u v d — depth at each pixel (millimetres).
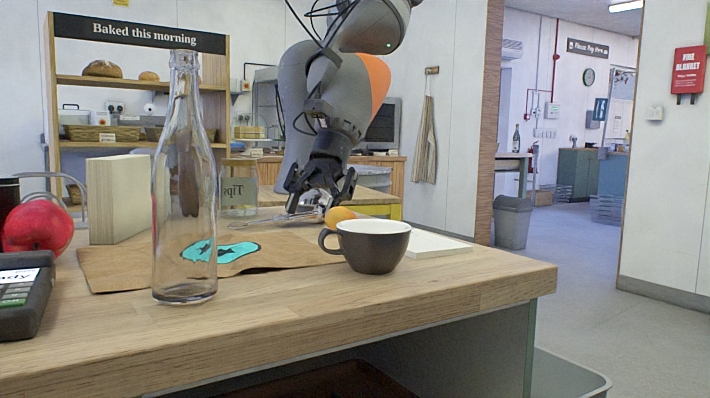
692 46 3164
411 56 5446
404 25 1087
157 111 4945
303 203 1067
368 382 928
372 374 938
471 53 4735
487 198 4833
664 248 3397
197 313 478
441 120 5111
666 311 3222
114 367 390
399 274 628
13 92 4292
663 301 3414
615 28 8722
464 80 4825
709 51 3095
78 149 4040
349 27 1026
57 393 370
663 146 3371
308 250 716
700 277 3224
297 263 657
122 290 533
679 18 3253
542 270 677
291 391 888
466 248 771
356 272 632
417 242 773
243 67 5367
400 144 5675
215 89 3000
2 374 352
